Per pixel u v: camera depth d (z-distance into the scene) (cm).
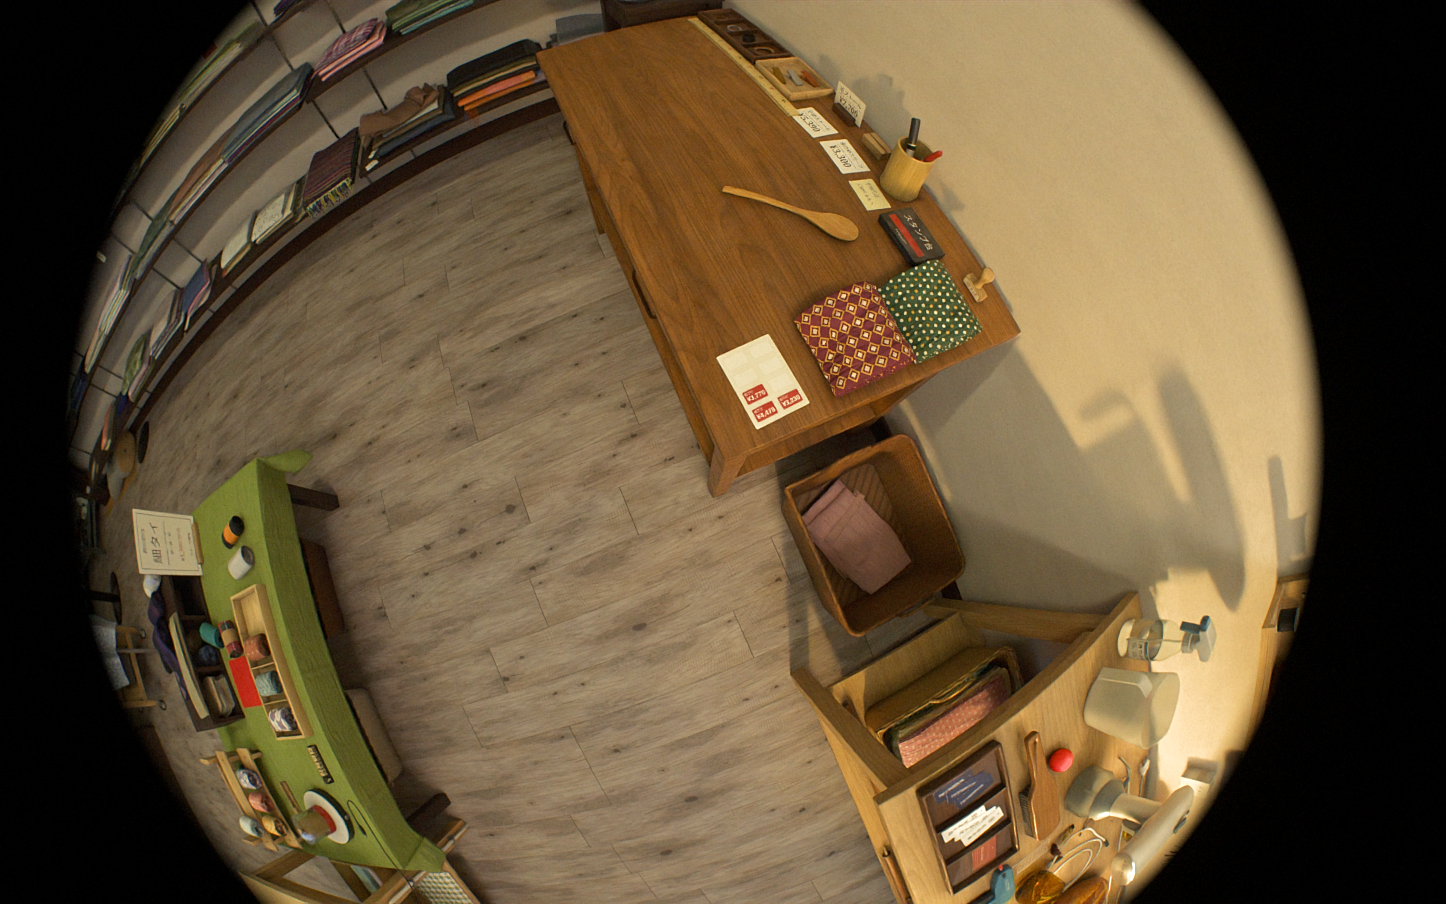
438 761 110.8
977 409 84.9
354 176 119.1
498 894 97.3
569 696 118.1
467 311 145.1
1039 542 76.3
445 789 108.3
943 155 61.6
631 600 124.8
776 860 104.6
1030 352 64.2
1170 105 16.2
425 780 108.6
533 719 116.1
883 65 60.1
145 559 54.0
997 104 44.1
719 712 117.6
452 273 148.9
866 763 58.0
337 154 113.4
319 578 115.5
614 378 139.3
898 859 40.7
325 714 76.9
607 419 136.4
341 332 144.5
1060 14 21.7
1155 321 36.1
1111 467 52.6
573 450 134.2
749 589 125.6
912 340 59.0
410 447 134.2
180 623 60.7
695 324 61.5
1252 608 21.3
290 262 154.9
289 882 41.3
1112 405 49.3
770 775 112.7
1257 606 20.2
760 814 109.3
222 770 54.4
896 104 64.2
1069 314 52.2
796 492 122.8
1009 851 37.4
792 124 71.5
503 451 134.1
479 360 140.8
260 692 67.7
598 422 136.2
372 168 118.5
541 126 167.1
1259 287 15.6
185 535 76.4
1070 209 42.9
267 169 104.0
